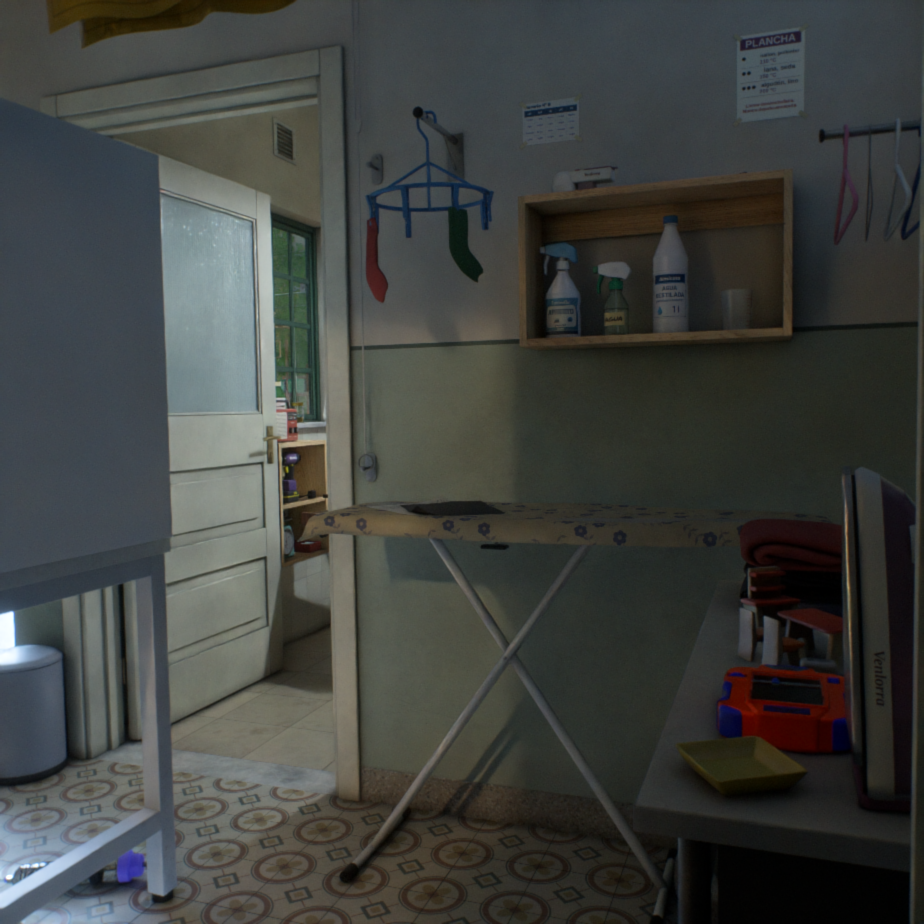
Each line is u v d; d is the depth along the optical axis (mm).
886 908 714
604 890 2071
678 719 942
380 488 2489
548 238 2264
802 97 2053
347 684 2547
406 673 2497
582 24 2216
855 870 721
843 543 770
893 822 704
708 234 2144
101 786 2694
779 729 848
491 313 2345
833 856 691
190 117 2718
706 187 1998
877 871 715
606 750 2312
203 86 2587
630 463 2243
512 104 2290
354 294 2479
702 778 793
